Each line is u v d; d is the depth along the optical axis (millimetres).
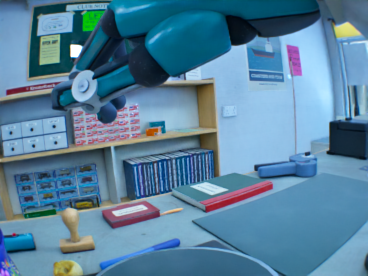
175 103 2096
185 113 2144
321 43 3072
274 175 731
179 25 70
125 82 84
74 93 87
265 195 609
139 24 75
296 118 2827
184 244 422
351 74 2980
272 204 539
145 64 78
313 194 555
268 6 63
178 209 559
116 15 76
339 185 577
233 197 579
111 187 1810
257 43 2470
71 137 1751
